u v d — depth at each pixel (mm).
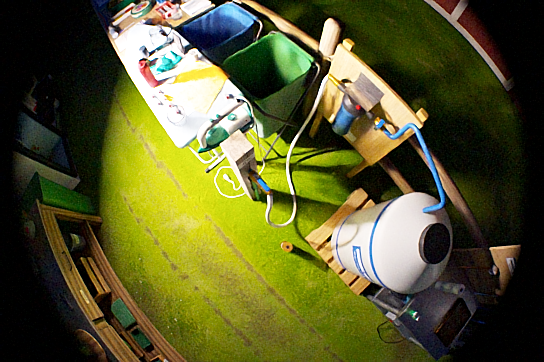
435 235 749
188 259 1678
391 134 934
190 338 1510
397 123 948
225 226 1746
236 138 865
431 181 1828
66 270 870
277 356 1490
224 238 1724
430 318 1000
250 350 1502
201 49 1178
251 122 984
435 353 921
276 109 1335
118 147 1886
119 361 710
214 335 1528
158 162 1856
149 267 1637
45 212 954
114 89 2047
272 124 1522
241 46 1365
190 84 1032
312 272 1671
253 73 1447
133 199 1777
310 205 1792
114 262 1638
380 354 1467
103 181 1797
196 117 994
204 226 1742
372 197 1810
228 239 1723
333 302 1611
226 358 1474
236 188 1813
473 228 988
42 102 1752
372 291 1627
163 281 1625
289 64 1333
